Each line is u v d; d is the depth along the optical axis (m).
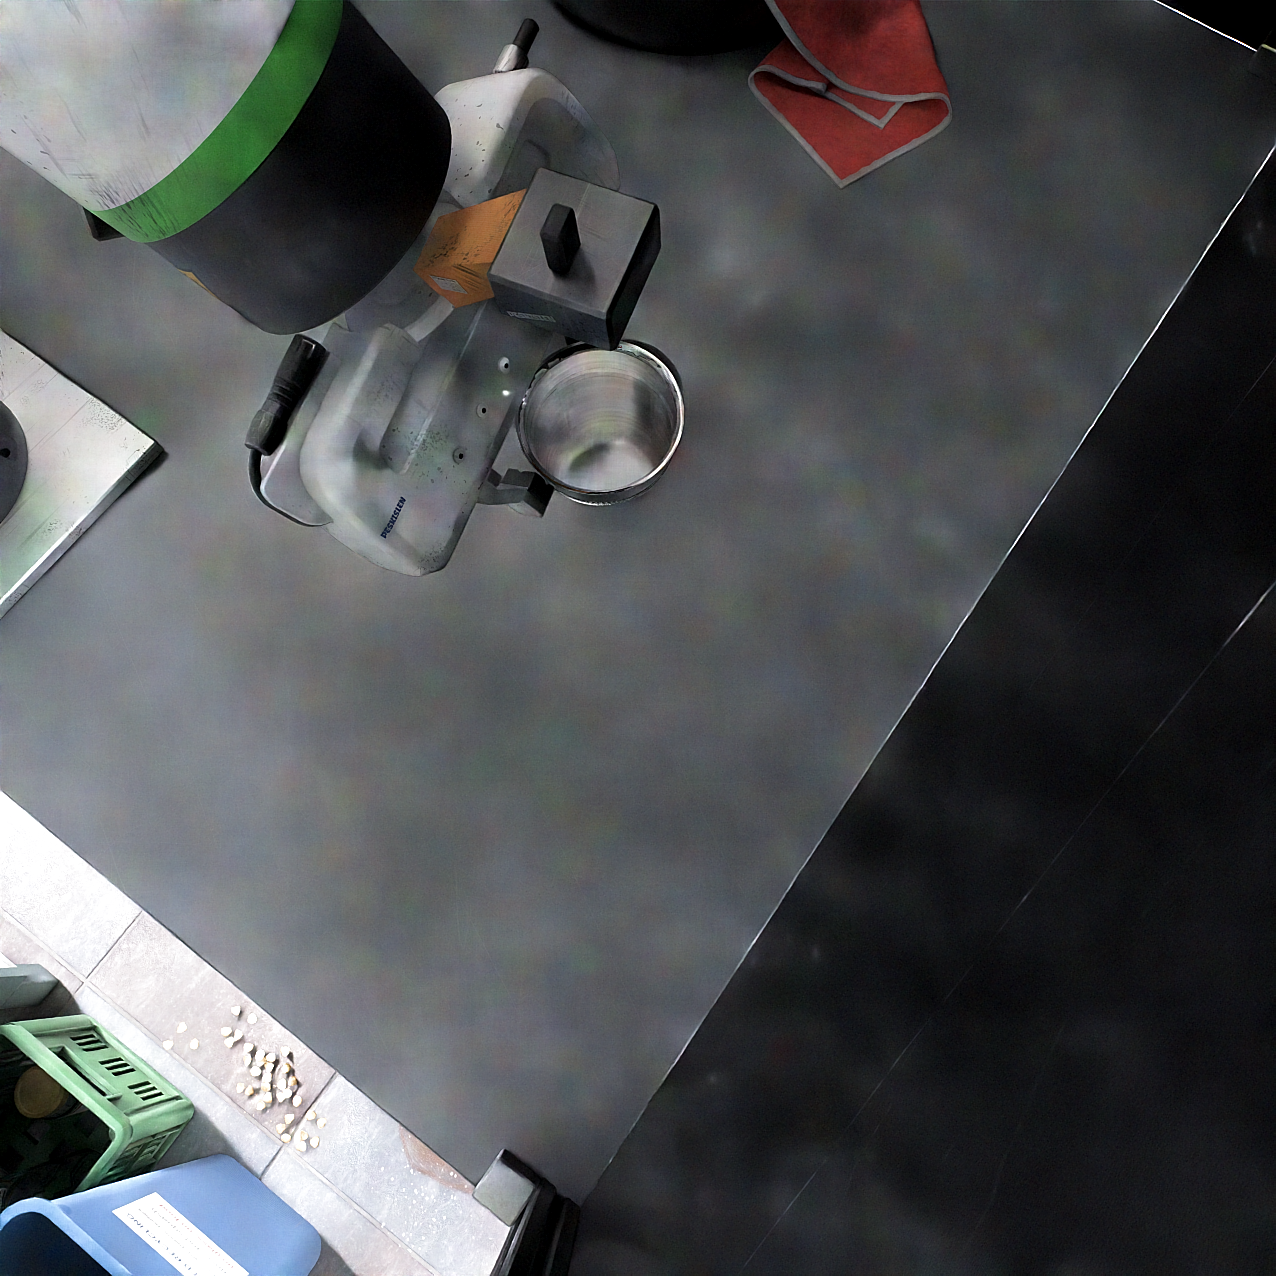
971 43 0.900
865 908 0.380
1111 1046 0.142
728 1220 0.275
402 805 0.691
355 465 0.357
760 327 0.809
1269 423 0.283
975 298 0.818
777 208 0.845
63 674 0.719
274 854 0.681
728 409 0.786
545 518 0.757
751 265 0.827
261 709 0.711
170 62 0.257
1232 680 0.187
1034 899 0.211
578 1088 0.637
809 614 0.735
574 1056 0.643
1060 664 0.335
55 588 0.738
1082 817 0.216
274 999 0.653
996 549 0.751
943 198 0.849
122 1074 1.247
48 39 0.244
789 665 0.723
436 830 0.686
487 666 0.722
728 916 0.670
